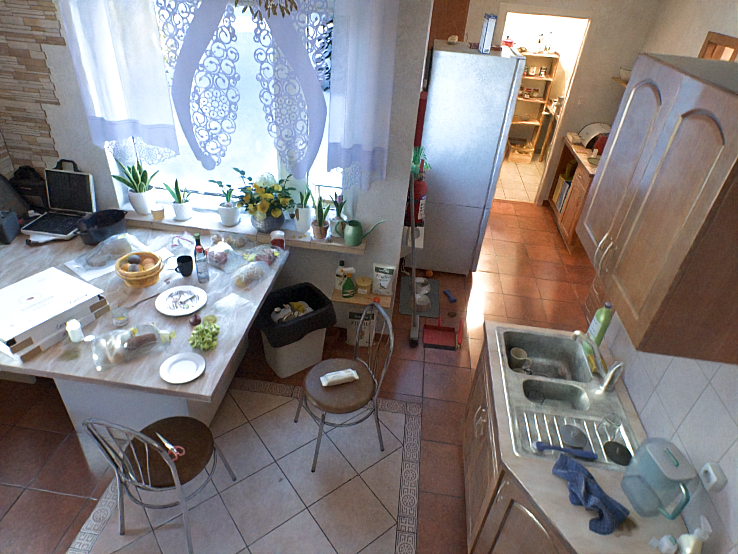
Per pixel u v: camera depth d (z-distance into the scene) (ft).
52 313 7.051
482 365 7.979
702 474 4.892
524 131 23.882
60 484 8.019
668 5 14.187
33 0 8.245
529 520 5.601
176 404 8.054
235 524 7.676
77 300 7.343
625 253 5.218
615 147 5.843
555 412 6.417
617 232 5.477
